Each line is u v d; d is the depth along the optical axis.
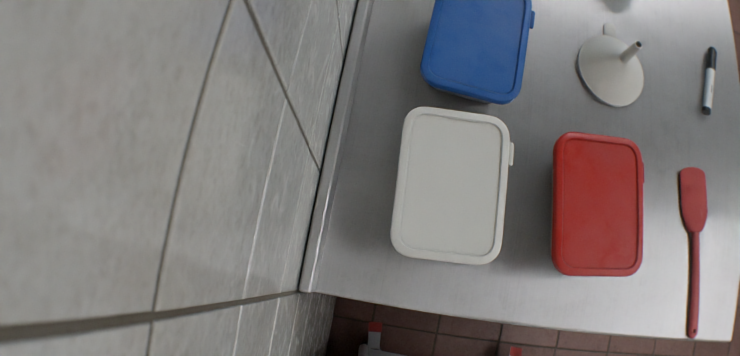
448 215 0.590
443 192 0.595
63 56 0.101
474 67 0.623
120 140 0.139
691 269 0.633
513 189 0.666
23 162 0.094
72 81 0.108
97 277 0.136
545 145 0.676
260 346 0.418
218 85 0.216
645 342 1.447
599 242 0.579
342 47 0.612
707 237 0.645
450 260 0.578
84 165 0.121
